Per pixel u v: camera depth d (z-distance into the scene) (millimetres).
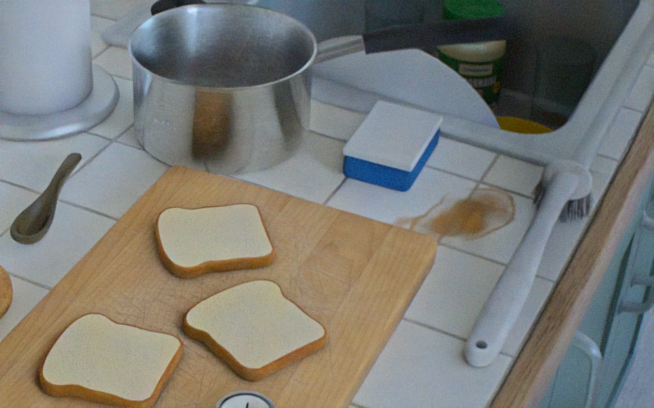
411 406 838
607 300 1395
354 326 875
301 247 950
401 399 844
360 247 947
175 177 1032
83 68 1133
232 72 1174
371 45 1055
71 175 1081
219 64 1171
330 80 1197
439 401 840
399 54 1133
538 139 1089
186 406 821
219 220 966
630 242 1383
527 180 1044
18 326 893
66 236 1010
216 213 973
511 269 911
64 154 1106
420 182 1048
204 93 1021
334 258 937
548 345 877
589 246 966
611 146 1082
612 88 1157
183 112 1039
